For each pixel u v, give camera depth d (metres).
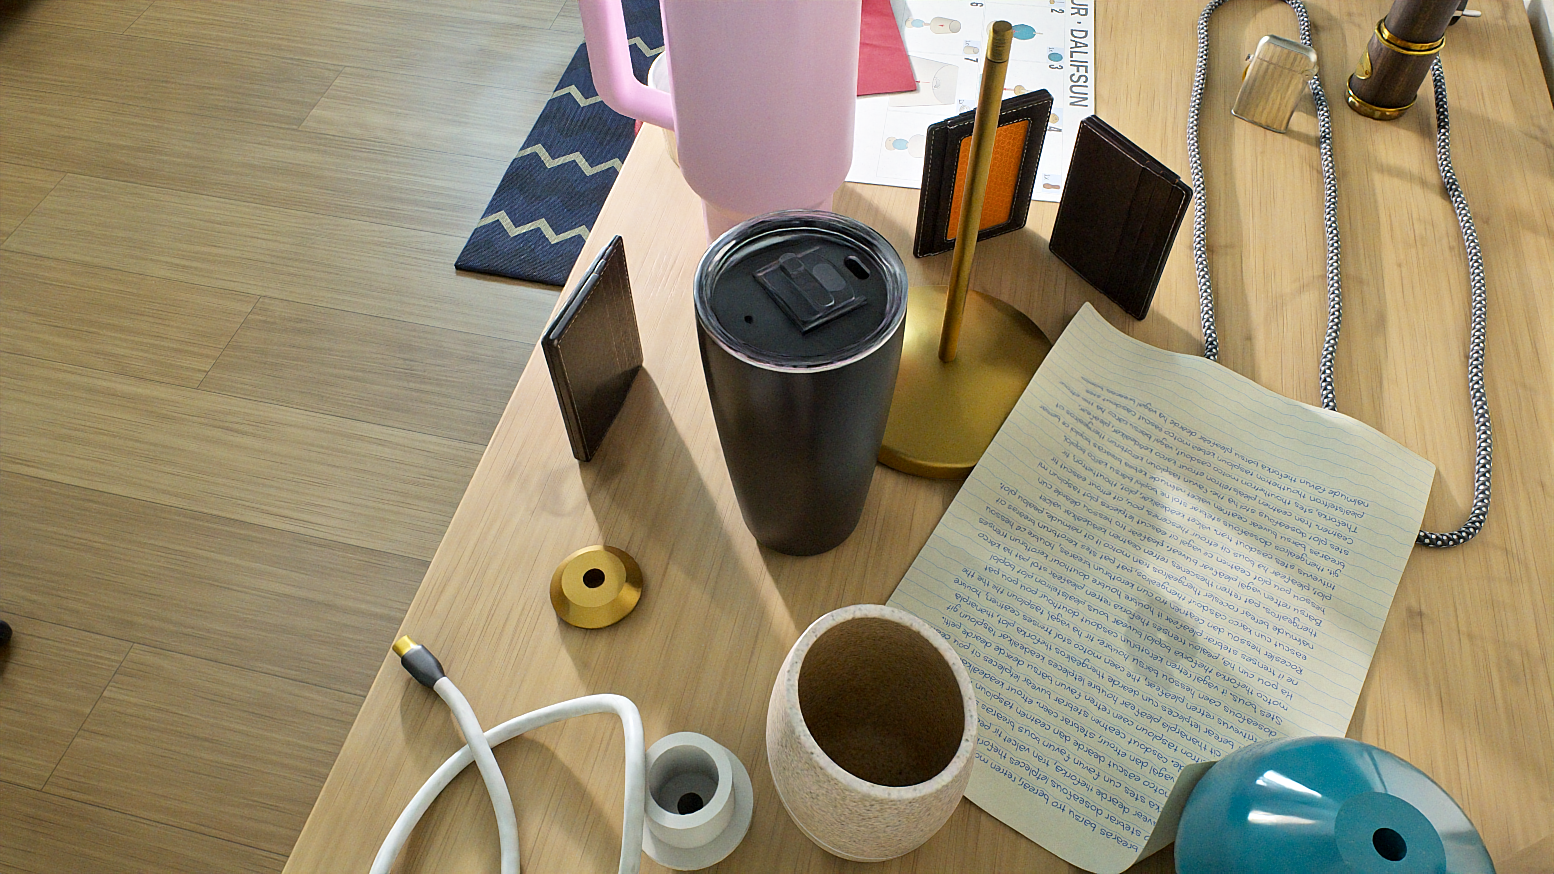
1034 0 0.849
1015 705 0.514
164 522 1.467
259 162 1.898
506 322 1.668
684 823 0.428
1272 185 0.722
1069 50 0.811
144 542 1.449
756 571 0.559
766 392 0.434
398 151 1.909
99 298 1.713
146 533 1.457
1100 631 0.535
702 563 0.562
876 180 0.731
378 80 2.029
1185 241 0.693
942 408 0.591
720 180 0.562
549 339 0.519
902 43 0.818
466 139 1.925
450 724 0.514
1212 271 0.677
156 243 1.784
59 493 1.498
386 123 1.955
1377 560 0.553
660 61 0.724
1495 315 0.652
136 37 2.123
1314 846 0.378
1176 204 0.582
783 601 0.548
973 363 0.603
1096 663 0.525
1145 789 0.489
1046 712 0.511
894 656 0.459
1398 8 0.709
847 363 0.423
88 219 1.820
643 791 0.430
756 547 0.567
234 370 1.622
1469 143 0.743
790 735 0.393
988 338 0.619
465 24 2.129
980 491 0.577
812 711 0.480
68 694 1.325
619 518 0.579
